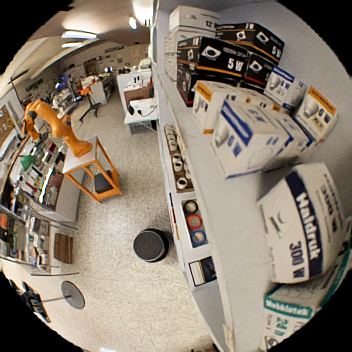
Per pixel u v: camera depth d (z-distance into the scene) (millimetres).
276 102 141
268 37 67
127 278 930
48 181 1050
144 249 826
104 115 2808
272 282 55
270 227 77
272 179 122
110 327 407
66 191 1122
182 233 421
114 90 3971
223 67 140
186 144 147
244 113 82
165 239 1055
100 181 1346
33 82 1531
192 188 497
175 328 545
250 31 73
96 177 1376
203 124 152
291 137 79
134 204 1463
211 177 121
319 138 74
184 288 906
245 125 77
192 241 385
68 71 3635
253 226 91
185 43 141
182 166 554
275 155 103
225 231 90
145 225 1320
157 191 1585
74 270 827
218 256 78
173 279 970
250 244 81
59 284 589
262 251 76
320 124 66
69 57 2771
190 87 175
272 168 118
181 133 153
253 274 64
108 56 3982
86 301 592
